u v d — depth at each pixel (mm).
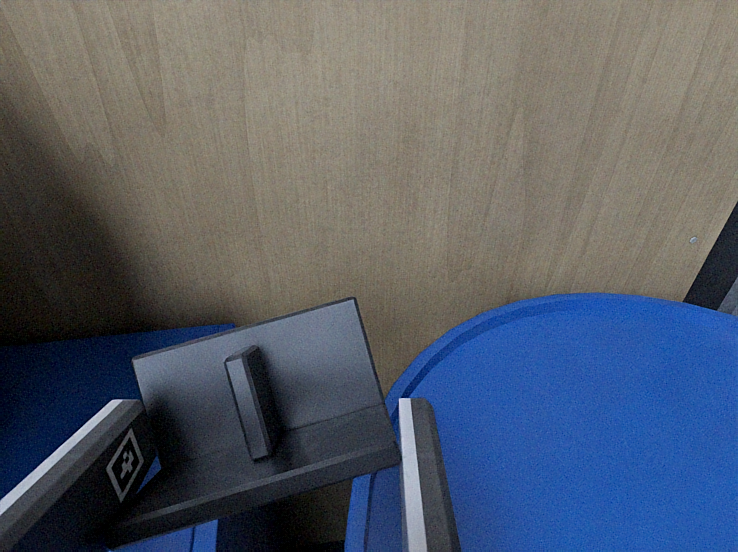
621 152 522
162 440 139
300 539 946
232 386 121
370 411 138
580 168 526
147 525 106
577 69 456
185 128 427
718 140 535
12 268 481
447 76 439
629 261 628
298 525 910
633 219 585
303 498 852
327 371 142
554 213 558
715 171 561
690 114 508
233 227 496
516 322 543
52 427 428
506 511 369
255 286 547
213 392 140
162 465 139
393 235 537
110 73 390
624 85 475
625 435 425
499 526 360
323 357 142
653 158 535
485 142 487
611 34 442
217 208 480
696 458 408
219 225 492
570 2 418
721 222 614
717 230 622
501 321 536
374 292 584
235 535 427
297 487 108
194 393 140
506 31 424
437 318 631
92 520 104
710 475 396
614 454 410
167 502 110
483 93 455
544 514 368
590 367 490
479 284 607
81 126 411
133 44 380
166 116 418
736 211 612
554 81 460
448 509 87
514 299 634
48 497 92
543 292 636
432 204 521
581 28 434
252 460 123
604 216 574
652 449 415
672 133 519
